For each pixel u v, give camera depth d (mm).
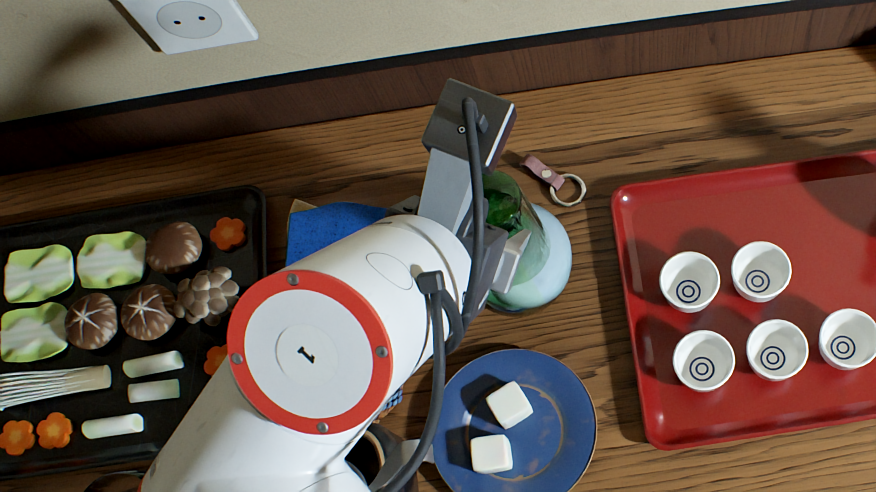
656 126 919
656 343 849
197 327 858
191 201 885
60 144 884
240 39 765
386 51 835
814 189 891
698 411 830
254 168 911
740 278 854
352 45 817
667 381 838
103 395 840
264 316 409
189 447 448
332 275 403
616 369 848
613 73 931
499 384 837
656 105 926
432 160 529
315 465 454
